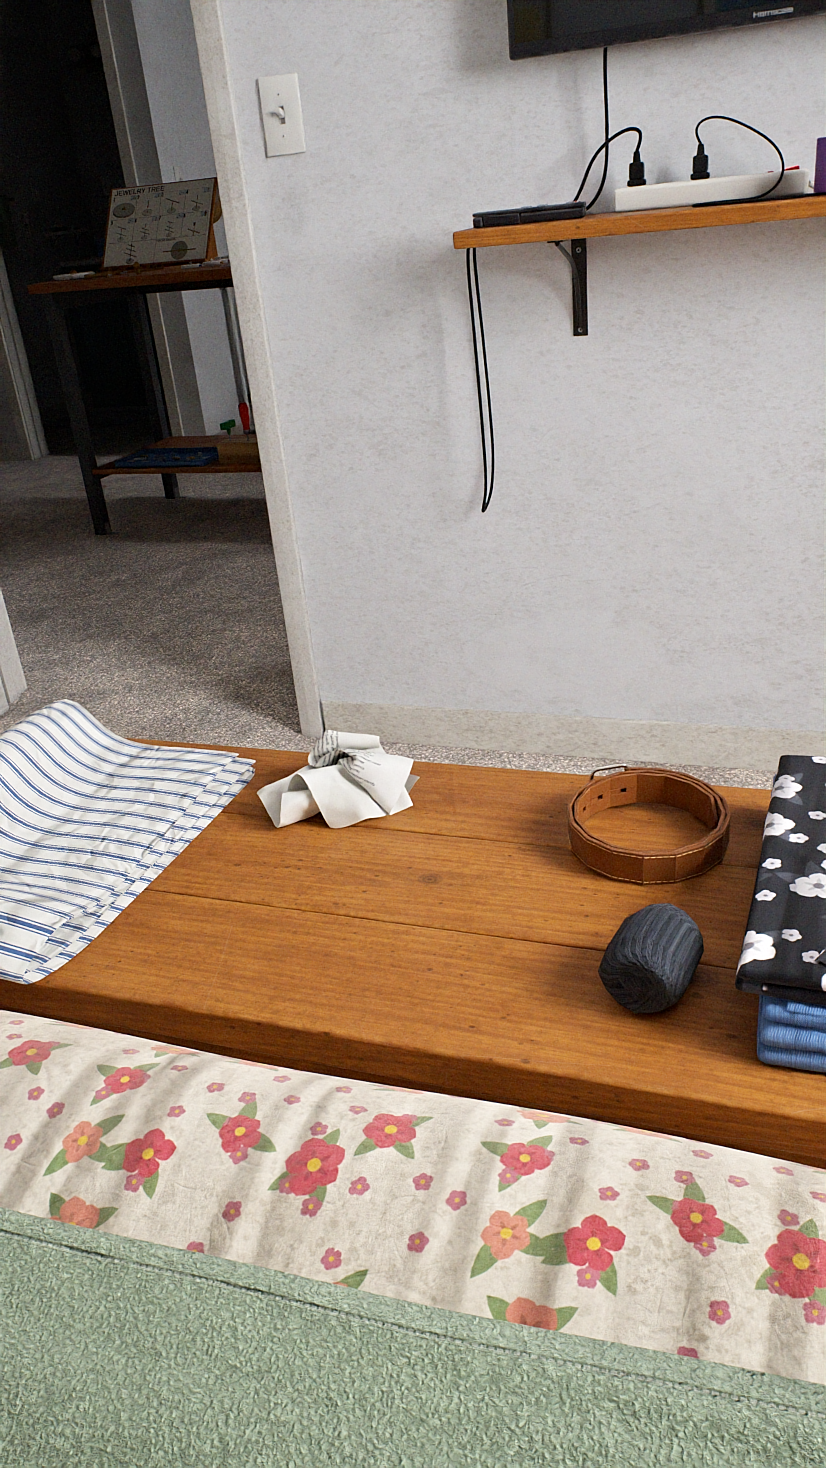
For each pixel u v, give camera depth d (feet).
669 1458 1.296
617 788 3.250
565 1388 1.378
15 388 17.595
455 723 7.291
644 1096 2.302
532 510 6.513
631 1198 1.627
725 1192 1.627
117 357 21.776
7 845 3.299
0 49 19.671
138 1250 1.620
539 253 5.878
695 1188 1.638
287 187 6.168
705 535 6.238
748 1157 1.751
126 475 16.296
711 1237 1.555
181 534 12.985
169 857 3.280
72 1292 1.575
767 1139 2.243
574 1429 1.336
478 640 7.009
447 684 7.227
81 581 11.651
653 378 5.961
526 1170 1.694
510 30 5.251
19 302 20.514
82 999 2.783
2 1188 1.799
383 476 6.734
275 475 6.926
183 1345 1.487
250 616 10.141
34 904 2.922
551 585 6.680
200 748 3.946
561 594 6.684
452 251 6.022
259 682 8.709
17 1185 1.798
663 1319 1.474
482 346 6.132
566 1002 2.549
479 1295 1.538
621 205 5.439
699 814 3.173
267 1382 1.431
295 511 7.042
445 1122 1.812
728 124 5.339
